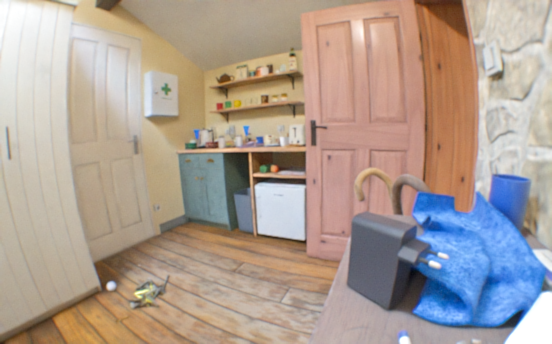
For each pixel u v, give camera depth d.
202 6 1.612
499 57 0.348
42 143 0.849
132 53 1.728
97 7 1.272
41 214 0.854
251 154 2.046
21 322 0.638
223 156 2.156
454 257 0.190
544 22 0.179
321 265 1.630
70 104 1.294
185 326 1.011
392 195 0.493
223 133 2.720
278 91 2.336
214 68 2.594
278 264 1.669
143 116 1.962
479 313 0.147
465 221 0.356
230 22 1.817
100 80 1.493
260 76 2.173
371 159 1.427
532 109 0.272
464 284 0.154
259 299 1.267
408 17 1.117
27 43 0.652
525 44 0.250
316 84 1.480
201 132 2.505
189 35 1.992
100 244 1.586
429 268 0.184
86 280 1.083
